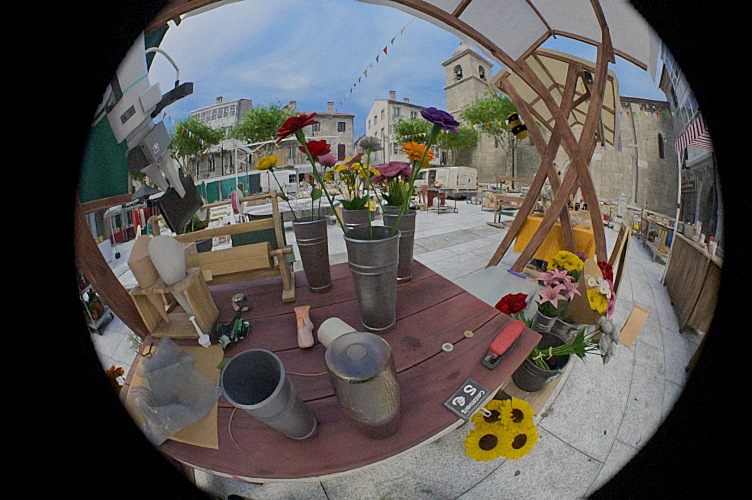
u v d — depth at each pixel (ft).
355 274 1.205
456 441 1.511
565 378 1.962
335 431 0.556
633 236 9.678
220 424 0.296
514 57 3.136
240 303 1.504
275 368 0.541
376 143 1.505
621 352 1.591
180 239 1.220
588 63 1.657
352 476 0.923
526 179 11.757
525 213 5.012
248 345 1.013
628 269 4.756
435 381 0.914
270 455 0.283
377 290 1.207
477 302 1.702
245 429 0.366
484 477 0.743
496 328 1.312
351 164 1.843
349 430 0.576
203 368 0.601
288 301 1.678
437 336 1.315
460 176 31.615
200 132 23.903
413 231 2.011
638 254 5.837
